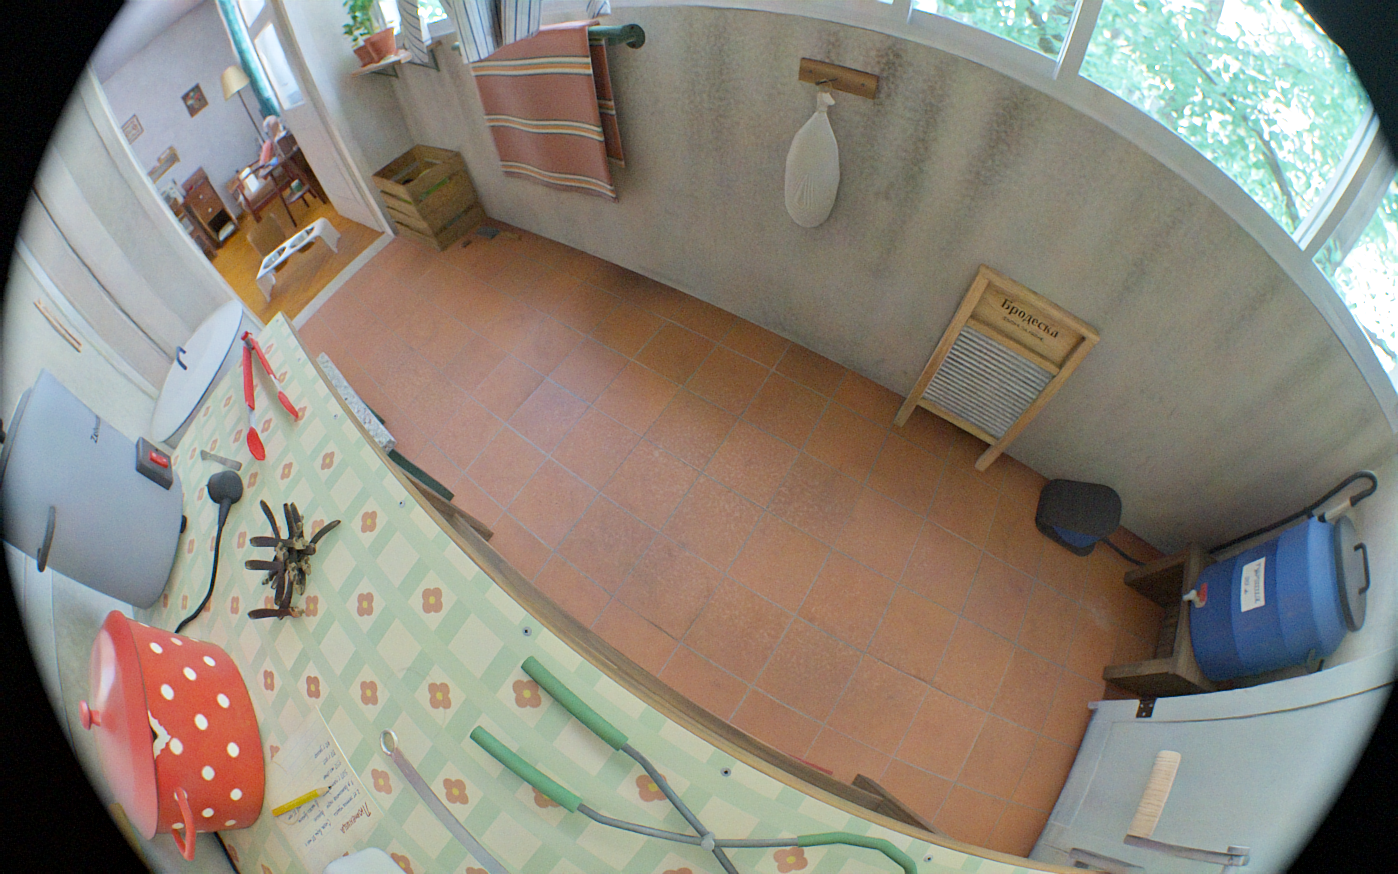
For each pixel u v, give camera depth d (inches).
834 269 42.21
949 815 27.07
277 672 8.13
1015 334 33.46
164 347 32.25
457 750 8.02
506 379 52.43
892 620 37.83
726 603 39.22
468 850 6.01
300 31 29.67
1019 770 28.35
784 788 7.92
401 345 56.27
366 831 6.09
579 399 50.79
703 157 39.46
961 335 36.88
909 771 30.08
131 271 21.79
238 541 10.24
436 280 63.46
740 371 52.51
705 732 9.08
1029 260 28.63
